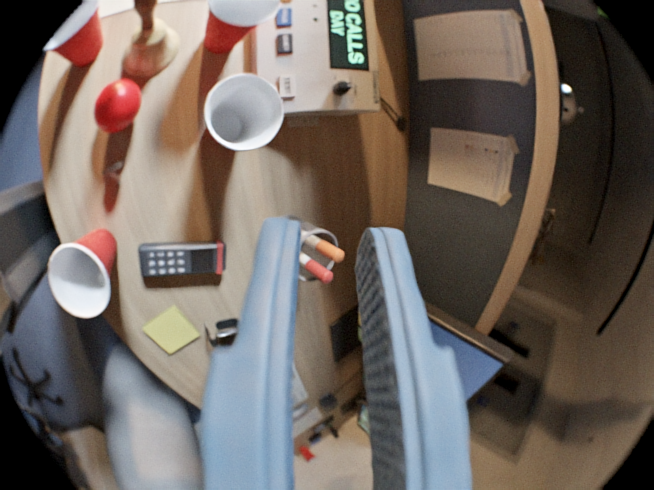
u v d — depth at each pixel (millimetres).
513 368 1461
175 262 233
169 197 219
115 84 82
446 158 444
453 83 338
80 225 132
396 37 330
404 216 615
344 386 850
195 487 286
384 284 52
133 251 203
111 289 186
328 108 257
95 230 144
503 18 152
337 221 443
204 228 270
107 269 129
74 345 438
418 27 304
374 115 394
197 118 203
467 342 304
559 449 471
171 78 151
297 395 582
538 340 1633
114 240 172
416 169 523
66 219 112
